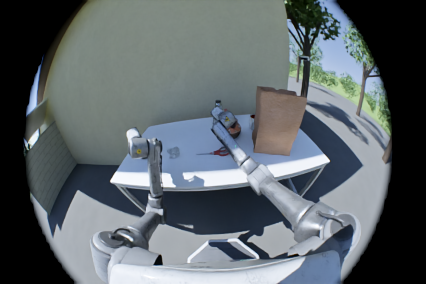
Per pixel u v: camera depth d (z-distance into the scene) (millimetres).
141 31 618
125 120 1223
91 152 1631
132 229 202
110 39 559
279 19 503
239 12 547
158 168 432
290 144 531
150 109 1156
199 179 541
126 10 384
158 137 928
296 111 411
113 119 1200
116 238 120
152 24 595
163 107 1149
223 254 551
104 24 381
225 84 1006
